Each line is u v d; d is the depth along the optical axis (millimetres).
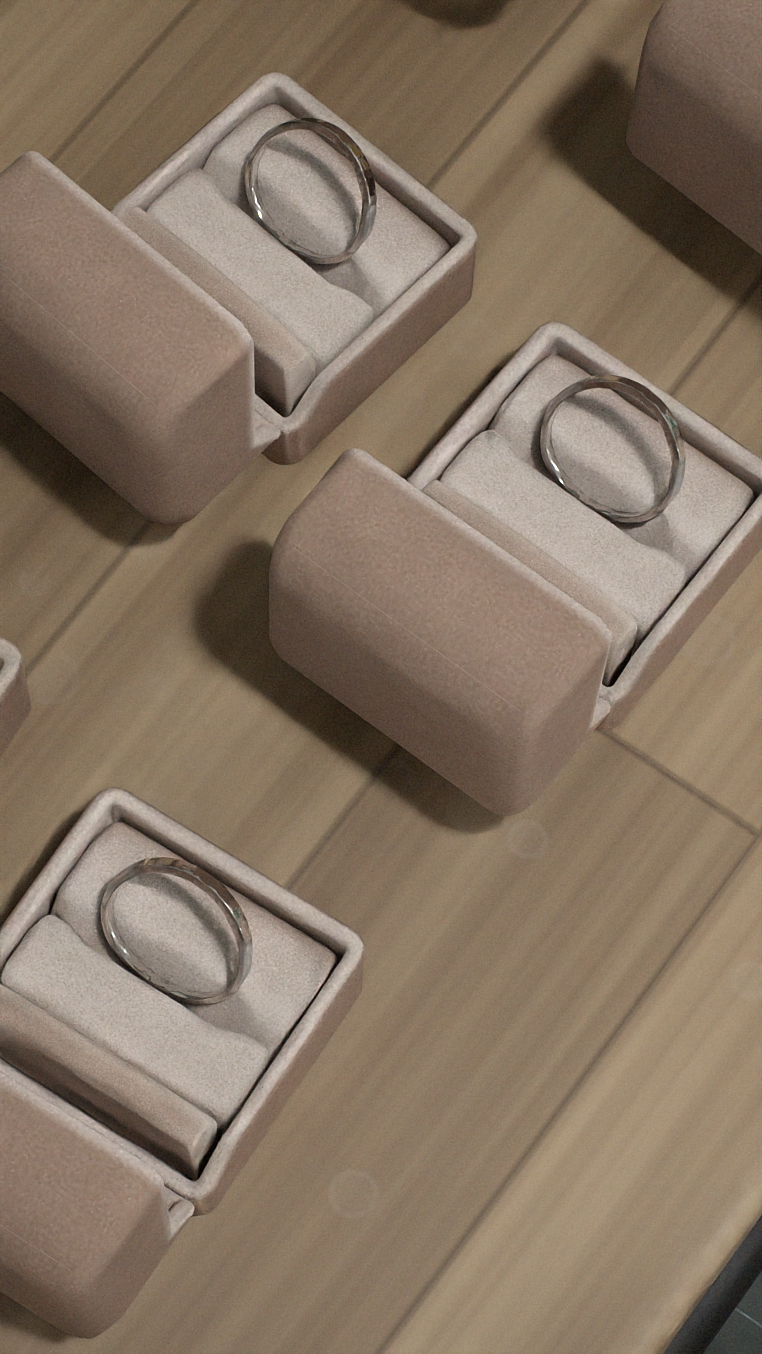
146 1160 369
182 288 368
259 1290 374
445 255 405
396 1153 380
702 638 404
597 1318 374
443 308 412
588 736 384
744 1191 379
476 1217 378
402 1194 378
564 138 428
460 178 425
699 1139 381
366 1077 383
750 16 383
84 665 400
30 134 426
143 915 375
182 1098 364
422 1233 377
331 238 406
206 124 411
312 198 408
